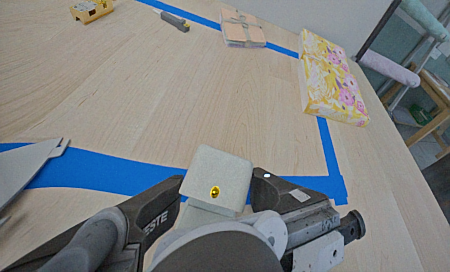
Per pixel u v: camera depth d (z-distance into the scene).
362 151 0.307
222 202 0.099
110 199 0.108
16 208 0.084
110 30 0.214
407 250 0.198
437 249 0.216
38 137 0.105
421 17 0.900
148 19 0.272
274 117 0.265
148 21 0.268
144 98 0.181
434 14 1.143
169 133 0.171
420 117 1.716
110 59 0.187
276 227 0.053
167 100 0.196
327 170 0.241
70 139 0.115
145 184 0.129
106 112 0.148
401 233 0.214
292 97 0.322
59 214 0.089
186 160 0.162
